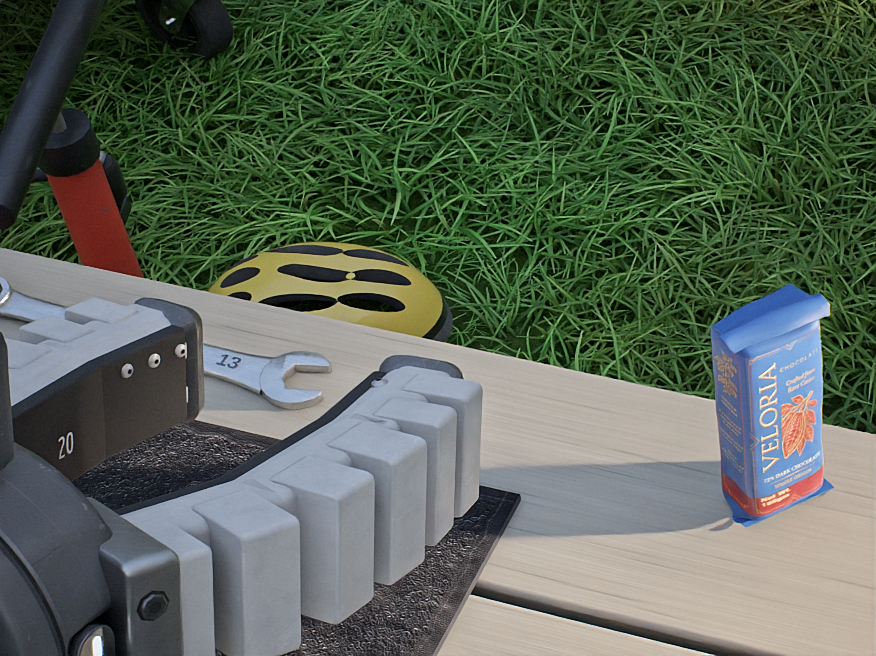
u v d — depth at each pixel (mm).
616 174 2086
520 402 829
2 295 891
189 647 276
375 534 305
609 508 788
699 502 785
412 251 2036
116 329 343
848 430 801
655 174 2105
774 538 769
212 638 279
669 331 1920
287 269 1920
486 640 753
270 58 2276
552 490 797
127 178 2153
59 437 326
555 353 1947
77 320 349
